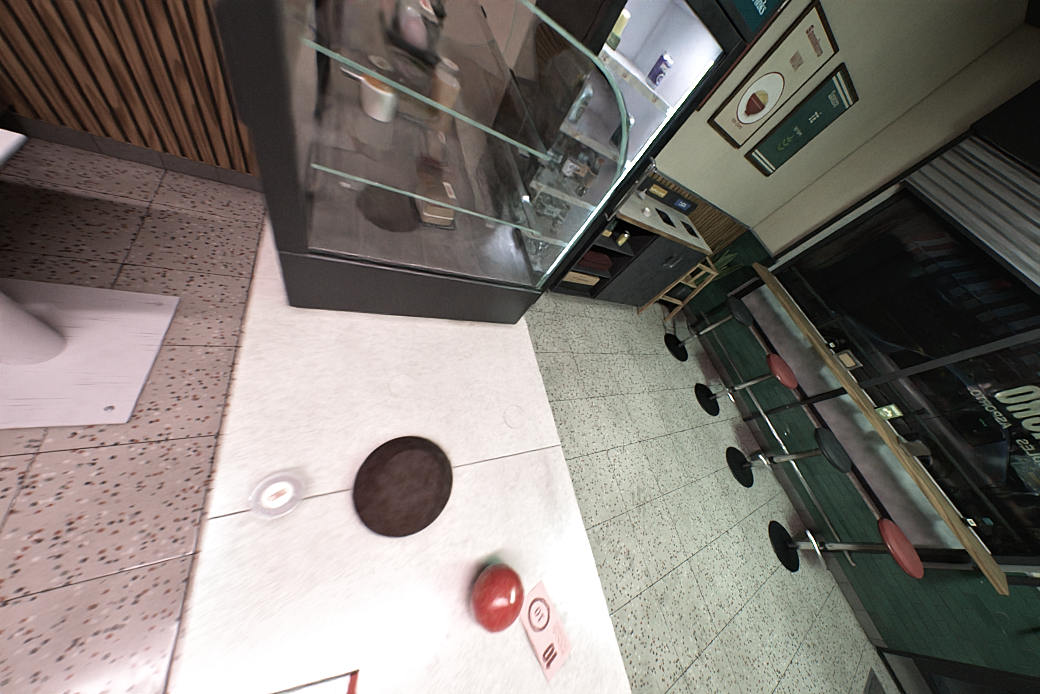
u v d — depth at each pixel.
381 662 0.424
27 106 1.210
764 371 3.165
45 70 1.143
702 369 3.407
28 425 0.914
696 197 2.642
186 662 0.347
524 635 0.525
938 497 2.073
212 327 1.281
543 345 2.271
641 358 2.874
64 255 1.157
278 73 0.299
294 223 0.440
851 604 2.588
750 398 3.268
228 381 1.219
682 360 3.247
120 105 1.273
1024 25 1.983
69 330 1.056
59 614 0.799
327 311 0.633
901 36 1.860
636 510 1.941
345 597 0.437
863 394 2.477
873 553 2.464
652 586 1.728
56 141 1.320
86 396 1.001
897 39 1.870
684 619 1.726
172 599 0.898
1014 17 1.937
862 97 2.177
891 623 2.399
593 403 2.232
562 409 2.049
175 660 0.851
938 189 2.230
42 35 1.073
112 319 1.126
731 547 2.215
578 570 0.629
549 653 0.527
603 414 2.228
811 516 2.824
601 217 1.740
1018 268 1.957
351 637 0.421
